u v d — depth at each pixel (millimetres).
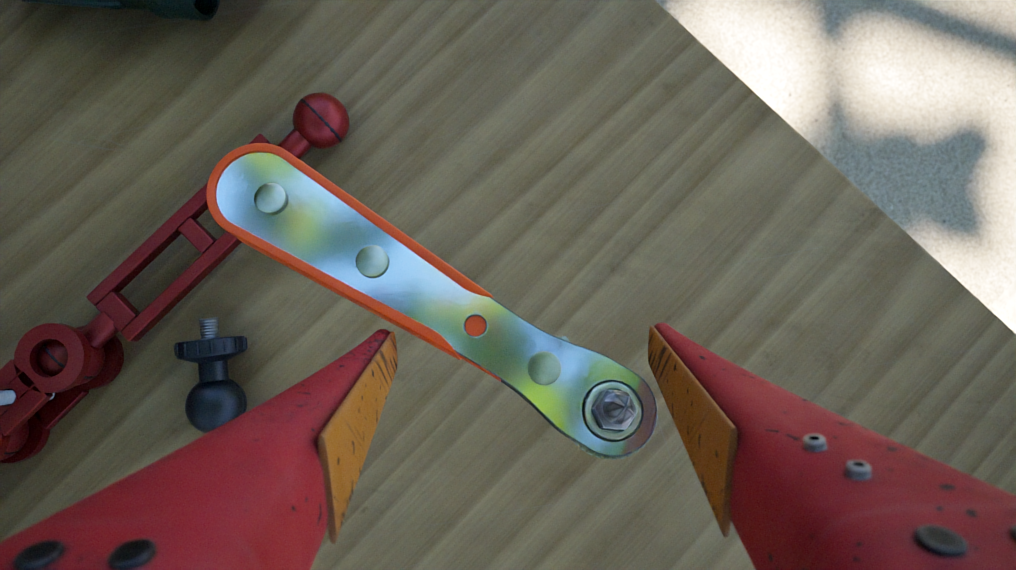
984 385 303
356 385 120
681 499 298
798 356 304
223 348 277
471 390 301
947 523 70
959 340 305
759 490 89
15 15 315
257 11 317
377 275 154
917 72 1152
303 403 109
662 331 149
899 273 308
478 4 318
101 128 311
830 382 303
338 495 105
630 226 309
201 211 295
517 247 307
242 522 77
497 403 301
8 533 293
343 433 109
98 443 297
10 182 308
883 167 1136
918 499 74
